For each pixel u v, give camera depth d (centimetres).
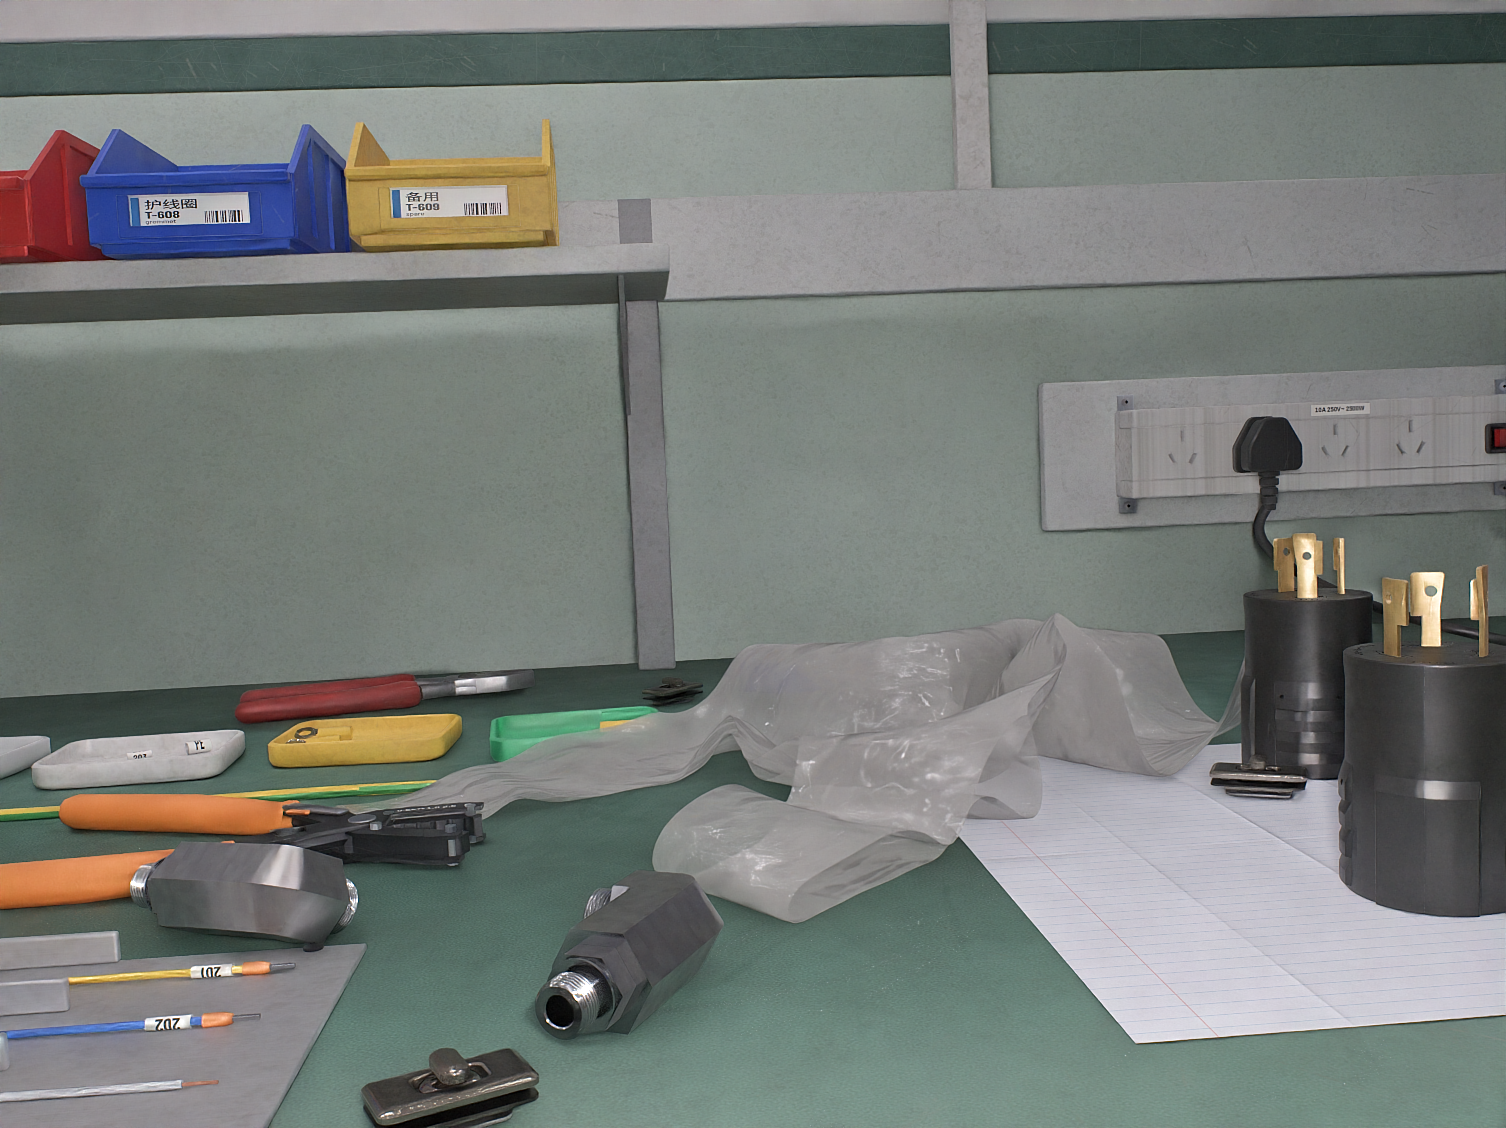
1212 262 93.8
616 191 96.2
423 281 77.0
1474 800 39.1
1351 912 40.3
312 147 78.0
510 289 82.2
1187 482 91.3
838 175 97.3
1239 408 91.2
